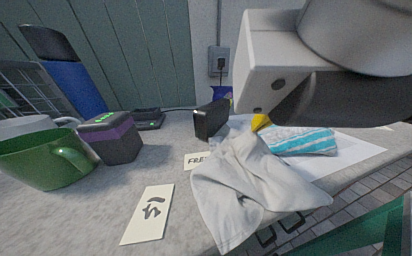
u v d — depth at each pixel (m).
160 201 0.141
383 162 0.216
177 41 0.438
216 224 0.117
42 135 0.166
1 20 0.298
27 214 0.129
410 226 0.146
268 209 0.133
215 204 0.131
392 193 0.920
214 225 0.116
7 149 0.141
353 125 0.054
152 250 0.104
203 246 0.107
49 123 0.215
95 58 0.390
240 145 0.181
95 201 0.143
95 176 0.178
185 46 0.454
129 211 0.133
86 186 0.162
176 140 0.278
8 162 0.118
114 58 0.408
